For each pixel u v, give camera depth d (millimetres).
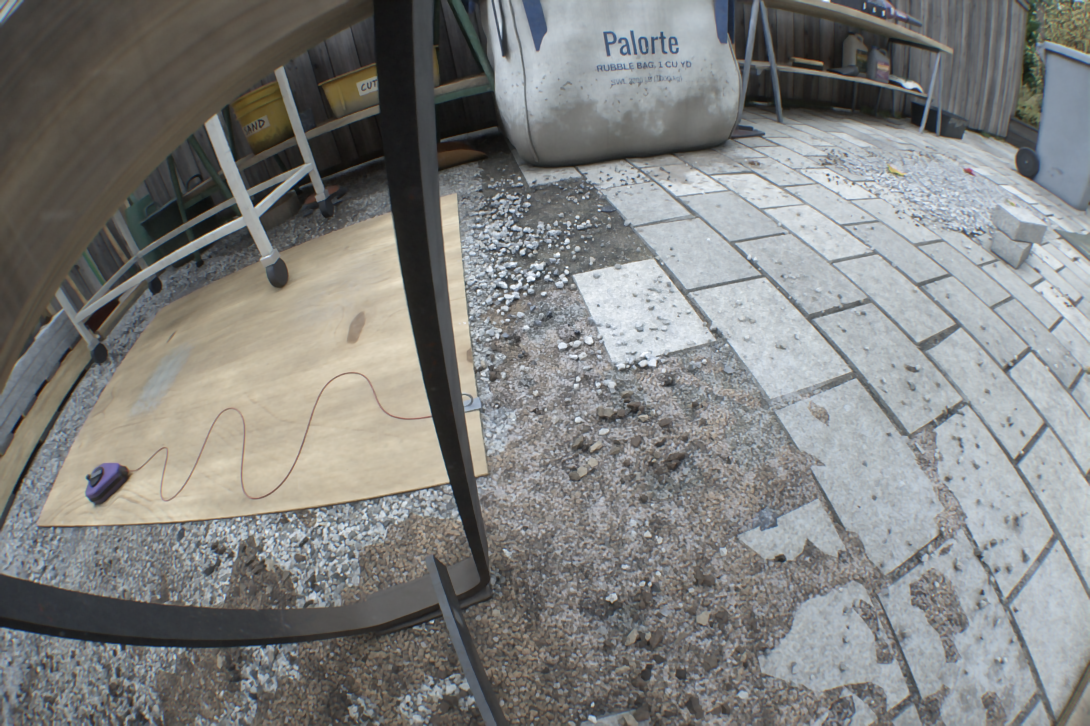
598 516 357
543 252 756
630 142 1067
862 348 445
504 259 742
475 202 1011
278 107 1109
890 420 360
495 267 726
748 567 288
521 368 521
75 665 170
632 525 343
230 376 615
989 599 164
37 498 403
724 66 932
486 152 1446
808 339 477
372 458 441
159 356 749
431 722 222
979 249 573
